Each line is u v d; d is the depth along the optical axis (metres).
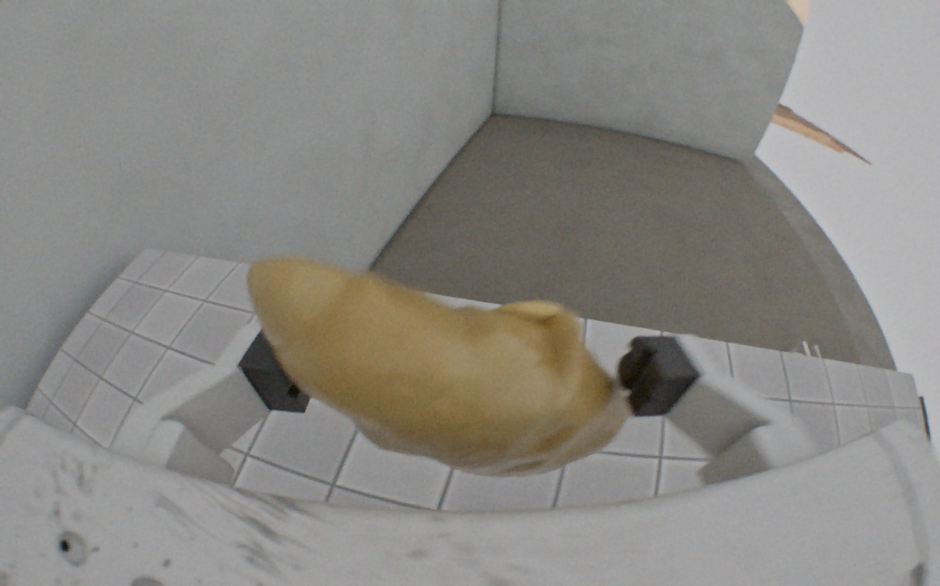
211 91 0.488
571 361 0.063
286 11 0.509
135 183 0.430
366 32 0.851
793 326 1.418
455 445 0.053
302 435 0.281
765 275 1.672
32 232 0.257
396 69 1.163
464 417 0.050
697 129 2.768
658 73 2.373
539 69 2.655
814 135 5.941
